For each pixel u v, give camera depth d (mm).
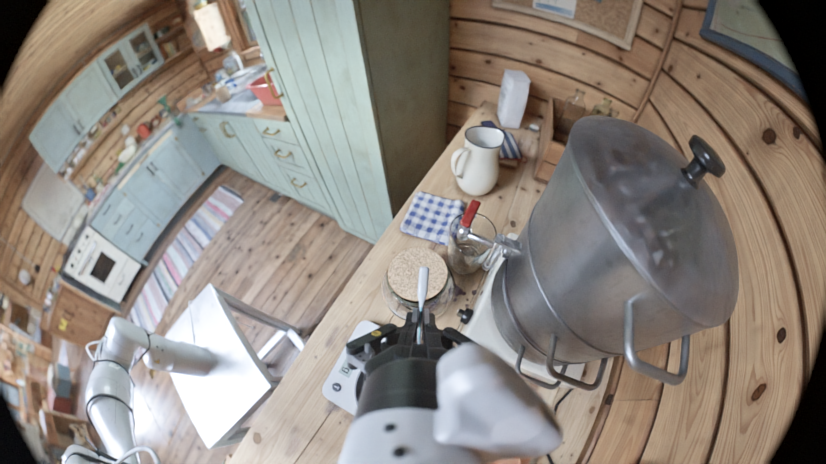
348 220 1347
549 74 672
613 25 360
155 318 1274
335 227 1598
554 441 74
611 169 122
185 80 1515
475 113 853
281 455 317
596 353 180
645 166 114
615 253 114
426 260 402
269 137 1021
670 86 314
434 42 676
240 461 296
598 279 135
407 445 75
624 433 210
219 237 1658
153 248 1636
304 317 1280
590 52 504
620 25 342
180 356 392
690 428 87
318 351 442
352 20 381
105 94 674
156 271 1527
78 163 668
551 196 192
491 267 309
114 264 1191
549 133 543
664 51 288
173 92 1465
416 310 261
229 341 534
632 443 176
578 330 176
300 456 320
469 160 530
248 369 493
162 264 1564
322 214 1670
